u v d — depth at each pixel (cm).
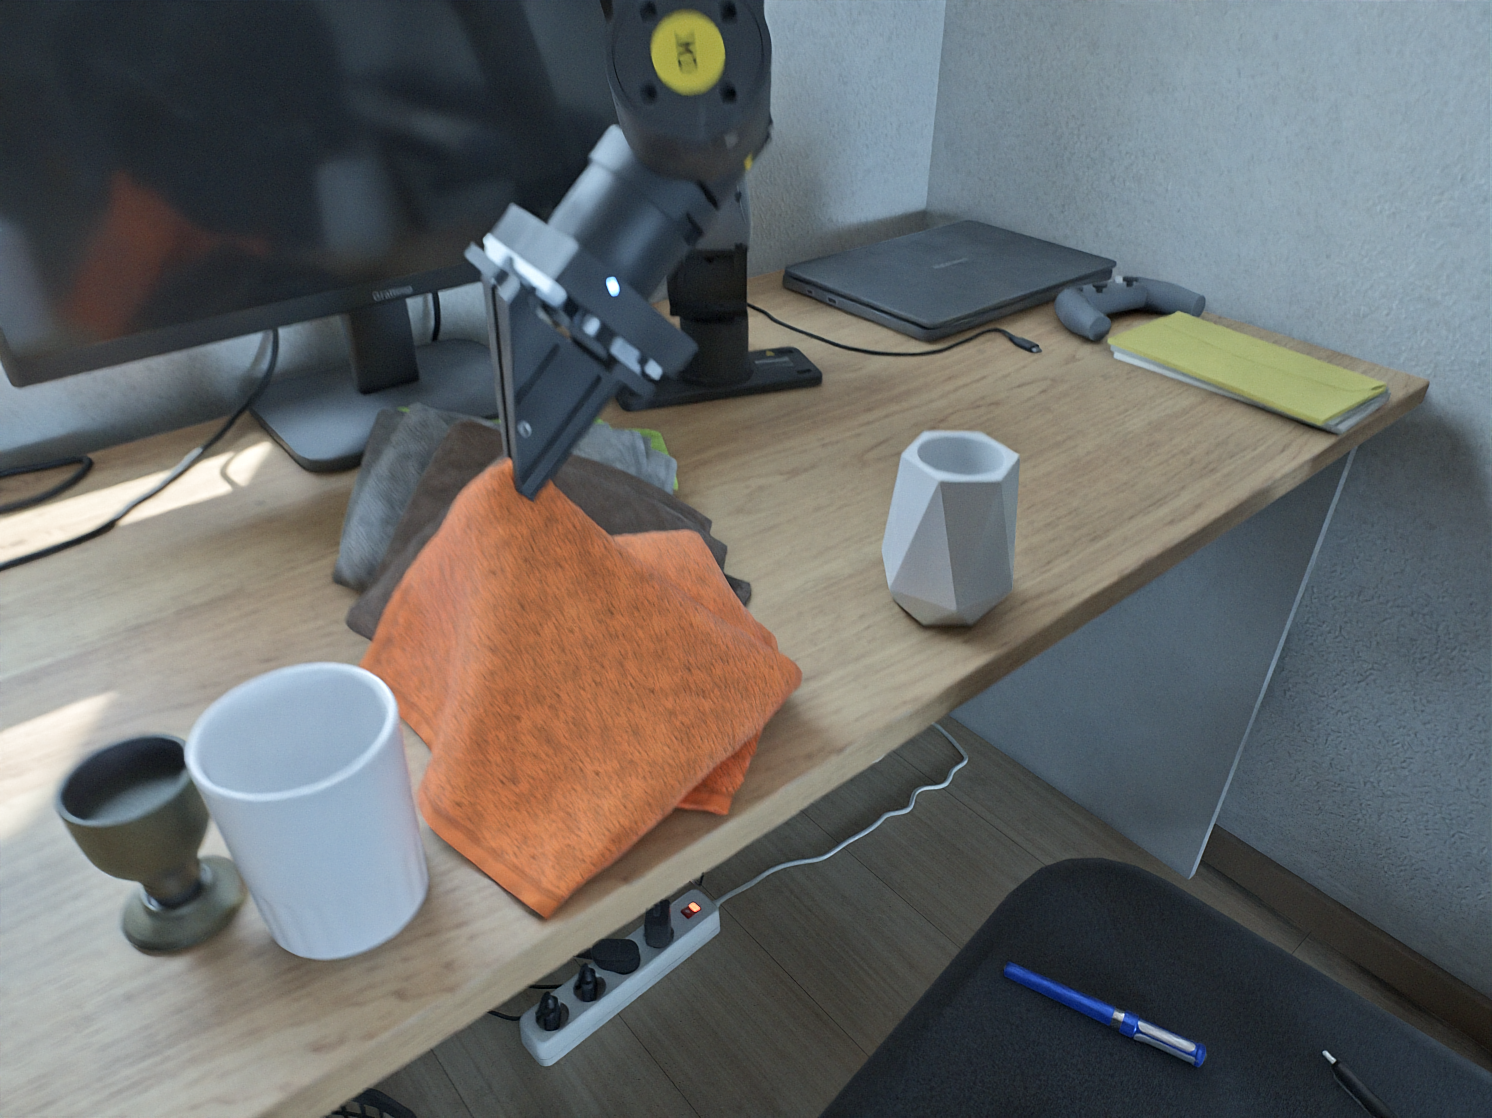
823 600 65.1
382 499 64.2
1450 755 110.4
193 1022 40.5
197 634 61.6
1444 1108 64.8
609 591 49.7
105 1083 38.3
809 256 130.0
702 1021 120.3
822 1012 121.4
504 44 77.9
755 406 89.1
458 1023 42.7
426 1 72.9
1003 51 122.4
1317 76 97.2
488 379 90.3
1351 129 96.6
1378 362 102.2
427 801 48.2
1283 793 128.8
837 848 141.5
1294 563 110.2
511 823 47.5
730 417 87.2
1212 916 77.6
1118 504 75.6
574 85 83.0
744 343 89.7
